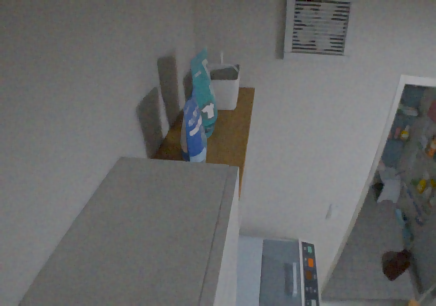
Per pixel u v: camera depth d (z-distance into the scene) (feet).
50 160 1.126
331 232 4.961
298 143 3.978
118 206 1.394
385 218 9.201
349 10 2.753
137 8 1.791
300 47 3.178
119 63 1.650
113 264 1.106
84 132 1.365
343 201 4.473
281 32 3.126
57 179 1.179
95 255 1.142
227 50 3.370
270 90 3.584
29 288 0.992
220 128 2.680
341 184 4.273
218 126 2.714
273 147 4.093
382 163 9.344
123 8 1.608
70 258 1.125
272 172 4.368
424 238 6.899
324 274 5.804
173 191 1.479
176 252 1.156
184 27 2.899
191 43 3.232
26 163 0.987
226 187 1.499
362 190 4.271
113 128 1.656
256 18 3.082
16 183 0.940
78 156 1.328
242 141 2.473
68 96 1.213
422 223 7.511
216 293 1.004
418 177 8.367
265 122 3.874
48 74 1.065
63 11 1.096
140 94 1.996
